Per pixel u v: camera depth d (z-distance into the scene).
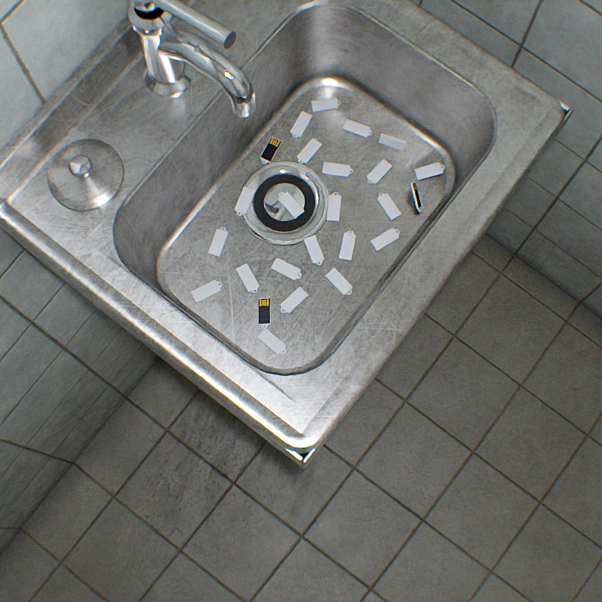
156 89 0.806
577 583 1.546
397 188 0.921
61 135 0.798
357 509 1.579
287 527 1.572
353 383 0.749
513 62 1.167
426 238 0.780
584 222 1.400
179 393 1.628
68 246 0.779
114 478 1.592
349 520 1.574
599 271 1.504
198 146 0.841
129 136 0.803
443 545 1.563
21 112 0.737
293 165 0.925
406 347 1.647
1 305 0.942
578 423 1.613
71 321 1.150
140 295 0.769
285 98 0.938
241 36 0.827
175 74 0.790
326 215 0.912
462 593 1.543
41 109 0.758
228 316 0.890
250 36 0.826
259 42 0.825
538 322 1.657
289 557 1.560
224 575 1.552
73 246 0.779
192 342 0.759
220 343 0.759
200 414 1.619
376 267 0.901
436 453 1.601
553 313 1.661
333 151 0.930
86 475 1.593
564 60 1.088
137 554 1.560
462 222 0.783
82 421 1.480
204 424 1.614
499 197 0.787
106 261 0.776
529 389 1.628
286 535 1.568
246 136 0.917
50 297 1.042
